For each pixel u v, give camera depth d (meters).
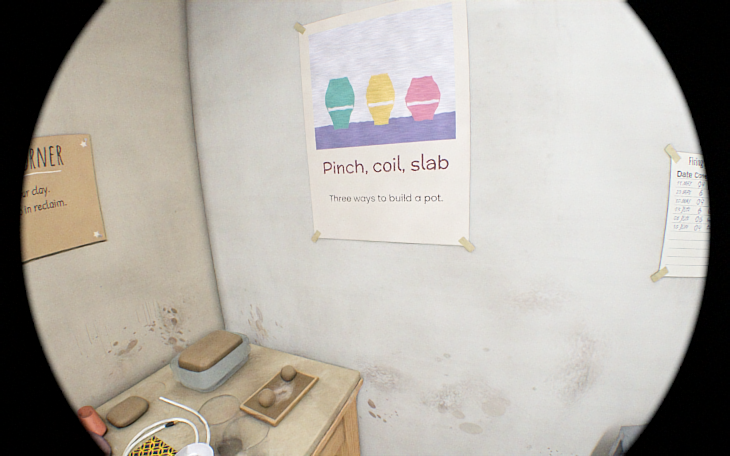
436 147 0.736
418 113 0.735
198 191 1.083
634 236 0.603
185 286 1.042
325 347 1.018
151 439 0.643
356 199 0.851
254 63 0.894
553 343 0.720
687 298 0.568
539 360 0.743
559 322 0.705
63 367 0.651
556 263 0.683
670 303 0.589
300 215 0.943
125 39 0.782
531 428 0.787
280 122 0.900
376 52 0.742
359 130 0.805
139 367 0.874
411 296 0.850
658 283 0.596
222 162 1.028
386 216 0.826
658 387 0.623
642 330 0.627
